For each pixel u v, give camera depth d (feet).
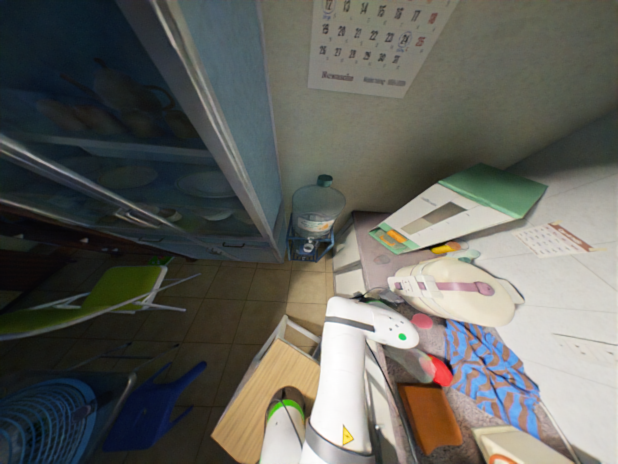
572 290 1.439
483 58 1.104
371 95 1.348
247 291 4.291
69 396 1.938
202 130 0.659
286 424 1.353
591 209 1.395
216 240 2.452
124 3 0.363
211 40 0.572
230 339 3.553
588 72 1.144
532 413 1.392
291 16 0.975
